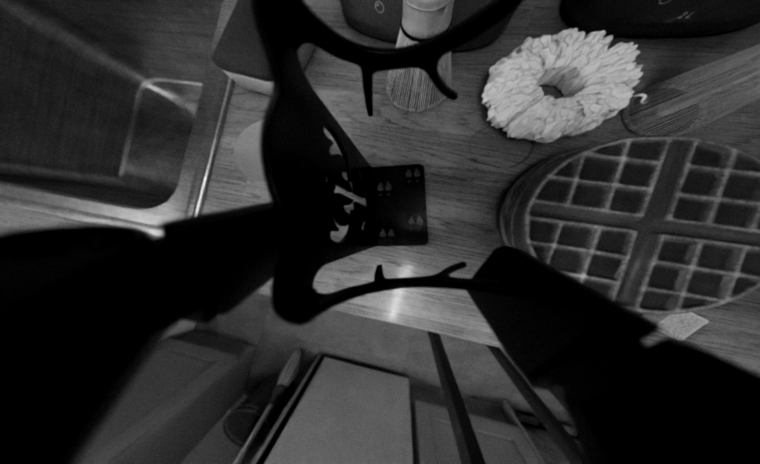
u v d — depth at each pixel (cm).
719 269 12.0
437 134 17.4
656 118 15.5
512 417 94.9
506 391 104.2
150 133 40.1
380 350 111.3
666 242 12.4
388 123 17.8
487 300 6.1
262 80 16.6
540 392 102.3
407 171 17.7
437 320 17.7
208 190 20.0
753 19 13.7
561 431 44.8
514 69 14.2
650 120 14.4
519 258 5.6
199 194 19.7
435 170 17.5
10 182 23.5
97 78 34.9
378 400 89.2
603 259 12.8
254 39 15.7
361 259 18.4
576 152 13.0
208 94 19.5
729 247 11.9
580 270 12.8
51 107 31.7
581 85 14.4
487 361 104.9
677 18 13.7
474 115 17.0
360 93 18.0
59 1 25.8
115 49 33.2
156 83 39.6
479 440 81.0
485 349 104.9
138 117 40.3
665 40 15.3
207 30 26.3
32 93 29.9
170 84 39.3
